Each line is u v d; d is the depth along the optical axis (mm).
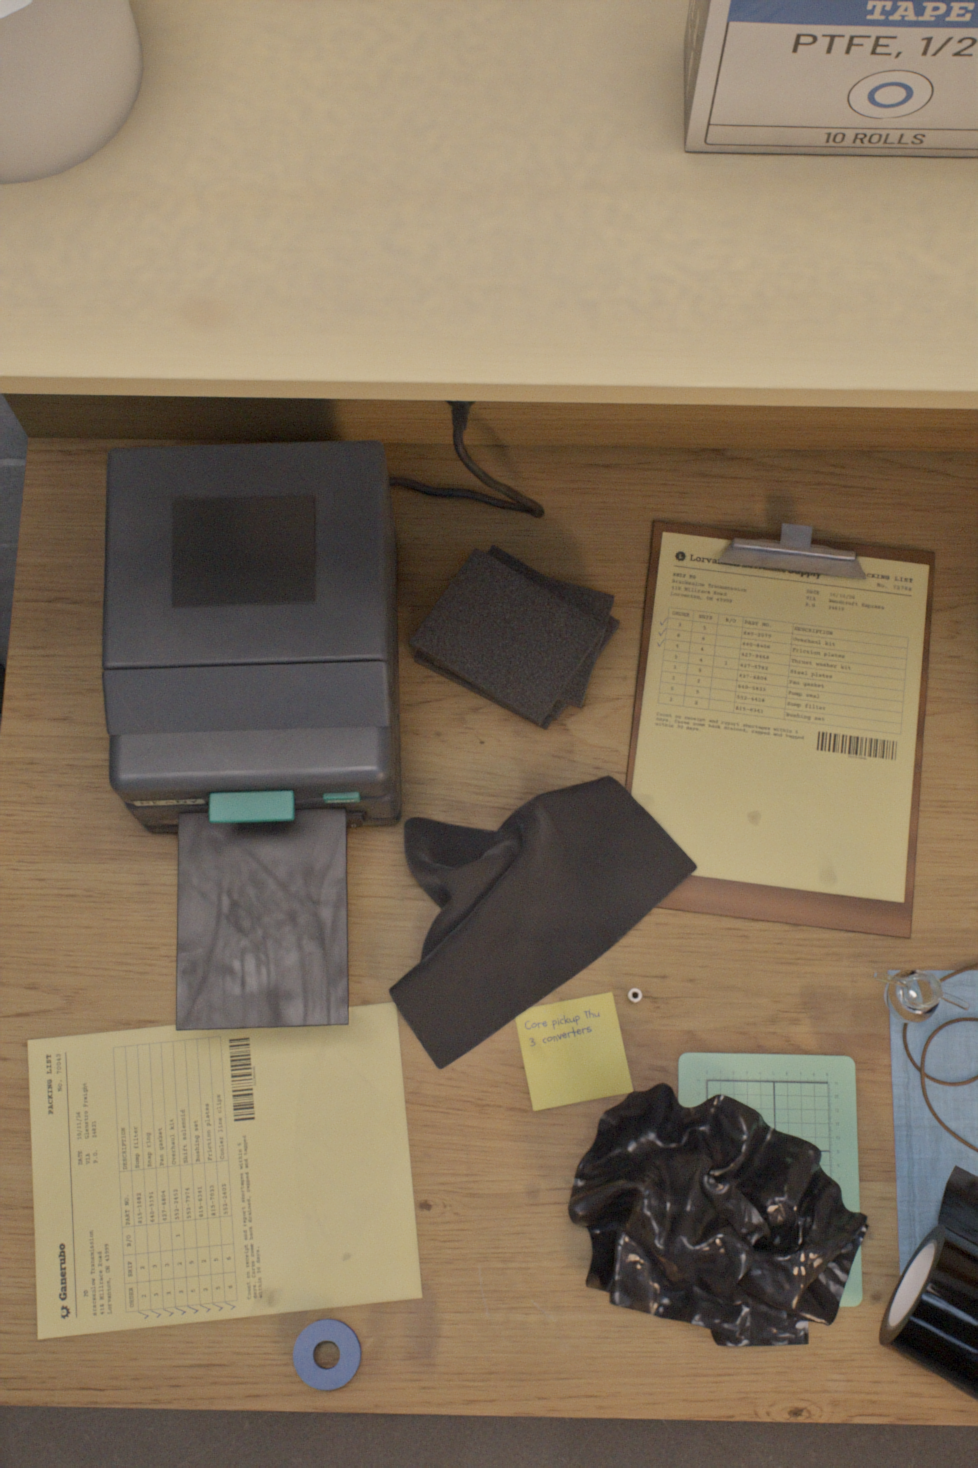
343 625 1270
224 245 790
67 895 1402
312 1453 2116
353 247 789
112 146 803
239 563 1281
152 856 1410
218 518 1290
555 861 1393
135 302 782
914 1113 1354
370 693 1269
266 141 803
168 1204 1340
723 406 1420
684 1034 1372
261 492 1296
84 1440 2121
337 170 799
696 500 1487
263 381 775
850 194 795
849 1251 1323
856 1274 1322
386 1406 1303
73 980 1385
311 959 1310
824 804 1415
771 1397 1303
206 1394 1305
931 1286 1231
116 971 1386
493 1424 2124
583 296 782
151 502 1295
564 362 774
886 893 1394
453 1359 1311
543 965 1384
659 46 815
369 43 816
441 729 1436
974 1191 1338
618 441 1488
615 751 1431
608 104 807
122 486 1298
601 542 1477
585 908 1394
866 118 770
